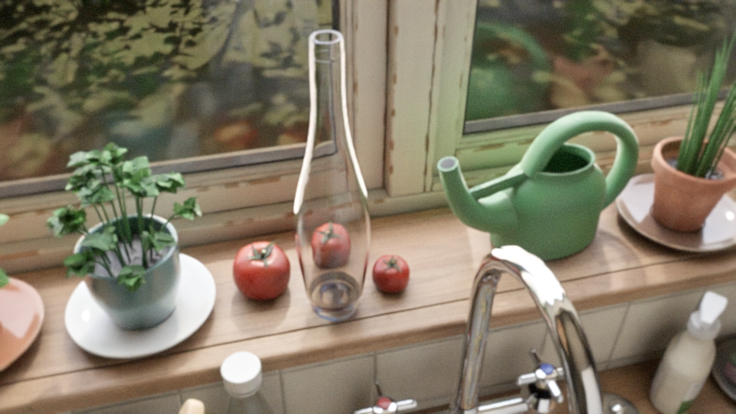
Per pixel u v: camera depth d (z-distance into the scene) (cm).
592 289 73.2
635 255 77.5
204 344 66.9
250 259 69.7
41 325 66.6
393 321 69.4
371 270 75.4
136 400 67.8
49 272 74.9
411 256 77.2
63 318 69.5
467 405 70.3
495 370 80.2
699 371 75.8
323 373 72.5
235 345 66.8
